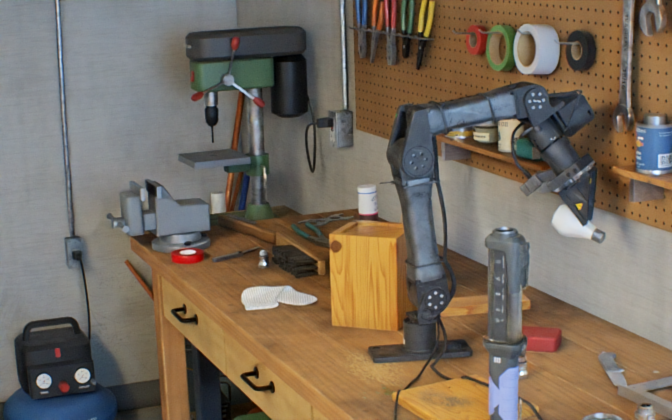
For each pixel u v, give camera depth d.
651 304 2.447
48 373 4.115
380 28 3.342
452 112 2.309
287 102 3.822
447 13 3.030
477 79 2.936
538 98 2.341
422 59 3.179
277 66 3.806
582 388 2.204
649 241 2.431
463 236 3.139
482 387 2.185
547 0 2.621
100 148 4.416
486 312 2.658
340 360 2.396
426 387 2.195
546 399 2.160
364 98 3.529
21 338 4.219
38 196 4.360
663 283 2.403
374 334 2.542
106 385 4.589
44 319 4.451
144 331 4.608
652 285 2.437
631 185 2.308
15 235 4.353
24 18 4.223
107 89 4.386
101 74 4.367
